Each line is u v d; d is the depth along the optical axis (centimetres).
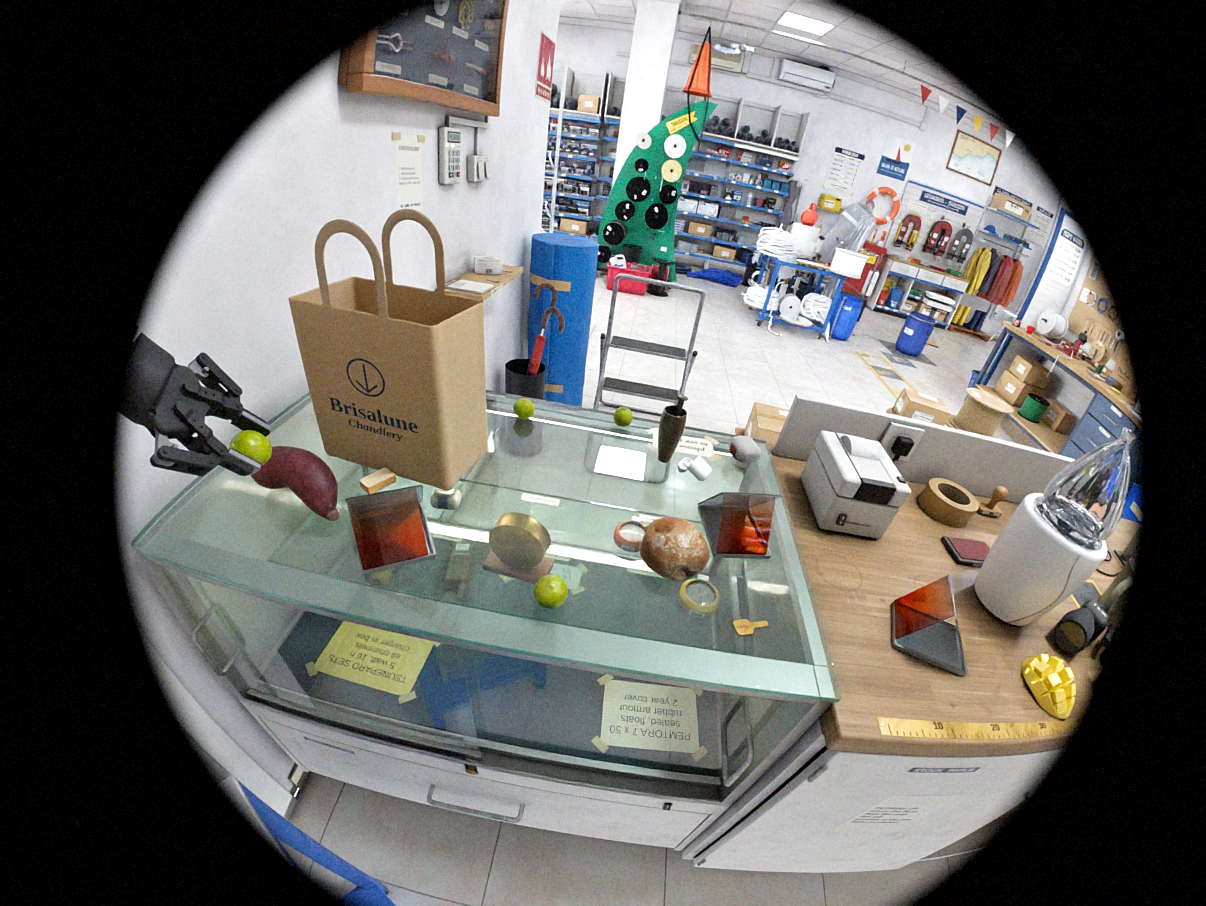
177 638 64.7
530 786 81.2
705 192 668.5
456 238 150.9
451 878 96.4
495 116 143.3
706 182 677.5
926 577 76.2
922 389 442.4
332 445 71.9
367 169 94.9
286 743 88.5
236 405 42.6
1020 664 62.5
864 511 78.3
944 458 97.7
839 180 656.8
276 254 75.3
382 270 52.3
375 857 96.0
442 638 51.7
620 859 106.7
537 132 208.5
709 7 434.3
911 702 55.7
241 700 77.2
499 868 100.5
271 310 77.7
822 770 56.1
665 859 108.0
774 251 482.1
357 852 95.8
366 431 68.2
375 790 99.2
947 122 579.9
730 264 752.1
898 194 656.3
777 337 495.0
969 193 636.4
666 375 360.0
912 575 76.1
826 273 475.7
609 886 101.1
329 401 66.5
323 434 70.8
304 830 96.0
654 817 86.2
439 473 69.3
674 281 638.2
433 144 120.2
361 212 97.4
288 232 76.8
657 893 101.1
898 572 76.2
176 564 50.7
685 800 78.2
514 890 97.0
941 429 93.6
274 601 52.5
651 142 504.9
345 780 98.3
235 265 66.4
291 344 85.3
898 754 54.0
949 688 58.0
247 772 81.5
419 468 69.9
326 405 67.2
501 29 125.4
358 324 57.5
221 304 65.6
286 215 75.0
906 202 659.0
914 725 52.9
